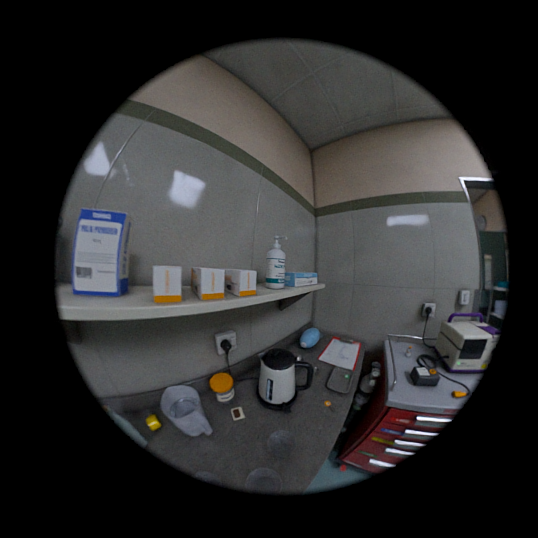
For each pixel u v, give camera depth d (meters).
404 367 0.295
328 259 0.958
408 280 0.549
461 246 0.280
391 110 0.315
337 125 0.680
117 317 0.071
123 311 0.080
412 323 0.493
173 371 0.238
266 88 0.375
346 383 0.370
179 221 0.293
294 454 0.104
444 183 0.304
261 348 0.566
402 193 0.548
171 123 0.167
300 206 0.845
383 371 0.394
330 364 0.527
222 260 0.422
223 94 0.255
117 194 0.126
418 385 0.173
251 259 0.526
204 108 0.231
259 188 0.541
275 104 0.533
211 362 0.356
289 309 0.753
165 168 0.219
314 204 1.065
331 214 0.946
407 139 0.402
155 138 0.153
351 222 0.833
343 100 0.406
